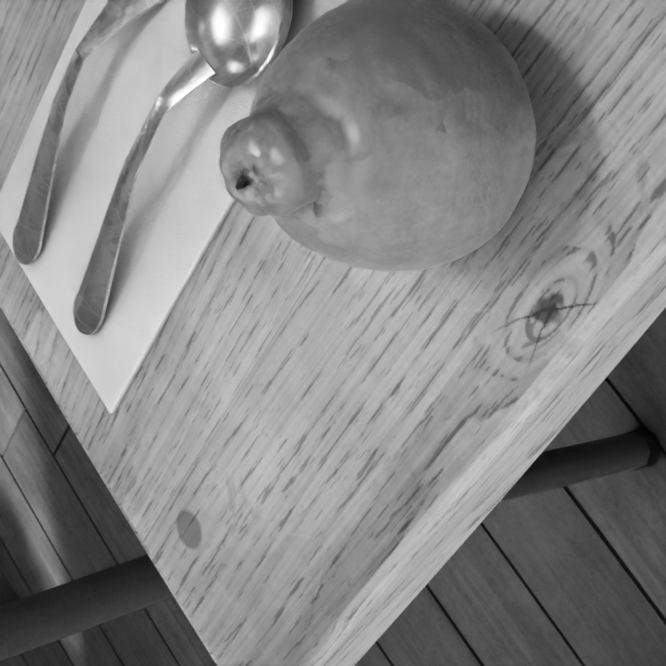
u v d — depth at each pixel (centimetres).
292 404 47.0
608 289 37.8
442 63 34.9
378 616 47.6
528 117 36.2
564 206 38.4
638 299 38.1
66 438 194.9
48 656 207.5
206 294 49.3
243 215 47.4
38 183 53.5
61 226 54.4
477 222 36.1
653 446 128.0
